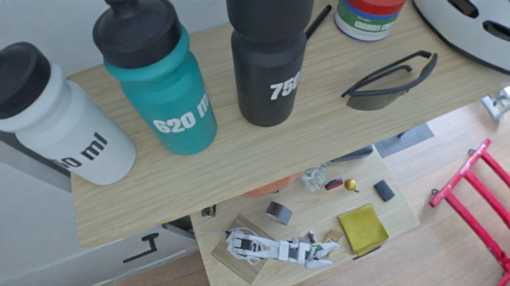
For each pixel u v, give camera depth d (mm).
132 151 315
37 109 179
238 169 317
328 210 998
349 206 1001
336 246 782
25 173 345
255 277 896
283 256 727
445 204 1857
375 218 958
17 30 297
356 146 330
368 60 383
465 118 2162
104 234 289
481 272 1632
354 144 326
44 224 530
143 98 216
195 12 389
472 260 1674
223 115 350
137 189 311
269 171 315
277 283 897
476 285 1598
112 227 292
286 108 309
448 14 357
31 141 202
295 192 1032
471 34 336
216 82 374
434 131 2117
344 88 363
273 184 796
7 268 677
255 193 778
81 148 234
